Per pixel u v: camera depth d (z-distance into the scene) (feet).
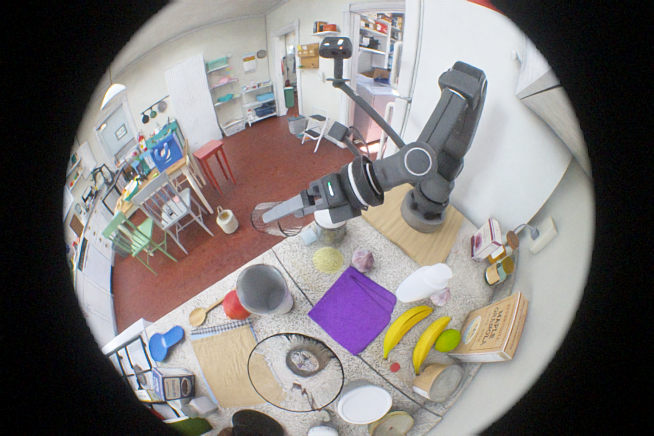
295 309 1.129
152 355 0.486
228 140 9.345
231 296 0.947
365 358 0.885
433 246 1.398
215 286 1.178
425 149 0.514
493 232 1.071
